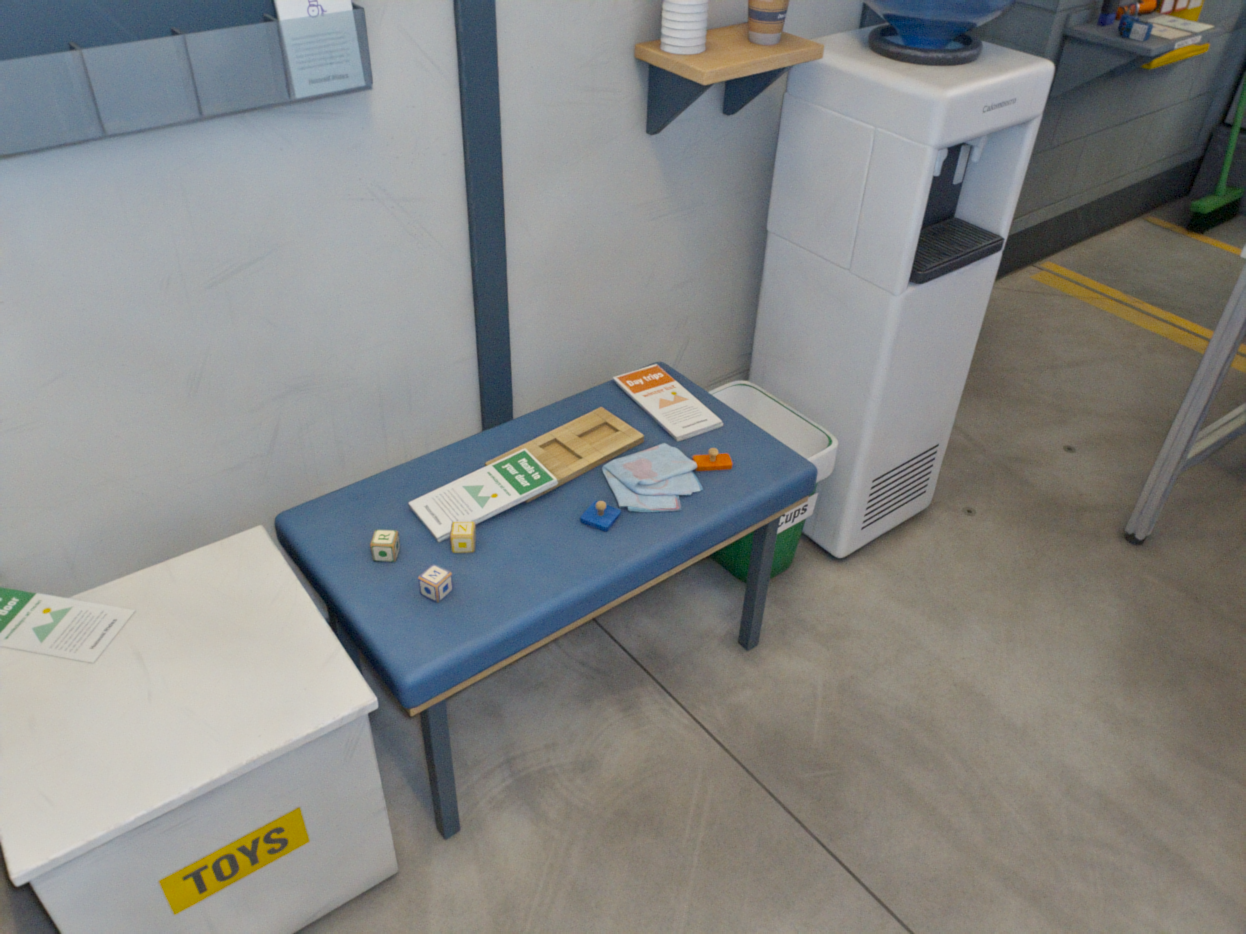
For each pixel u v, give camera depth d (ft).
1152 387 8.844
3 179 3.763
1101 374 8.991
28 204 3.858
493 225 5.213
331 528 4.935
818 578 6.824
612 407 5.827
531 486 5.104
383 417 5.457
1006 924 4.938
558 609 4.603
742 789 5.501
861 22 6.212
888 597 6.700
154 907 4.095
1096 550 7.128
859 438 6.287
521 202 5.303
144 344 4.421
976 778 5.599
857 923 4.921
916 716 5.927
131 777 3.798
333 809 4.456
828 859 5.186
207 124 4.118
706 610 6.559
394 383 5.386
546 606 4.573
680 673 6.134
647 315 6.360
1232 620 6.621
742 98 5.708
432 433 5.736
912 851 5.235
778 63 5.173
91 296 4.177
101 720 3.999
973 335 6.413
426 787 5.455
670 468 5.291
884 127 5.292
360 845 4.715
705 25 5.084
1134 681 6.185
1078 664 6.281
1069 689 6.121
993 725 5.891
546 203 5.410
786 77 6.058
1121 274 10.570
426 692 4.300
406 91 4.586
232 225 4.397
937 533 7.225
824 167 5.715
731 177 6.201
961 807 5.450
